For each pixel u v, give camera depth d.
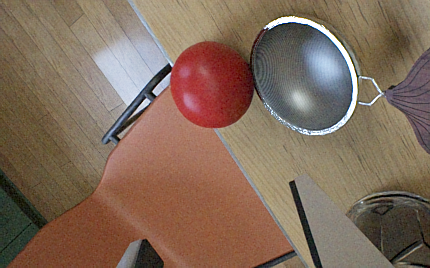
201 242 0.803
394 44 0.218
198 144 0.663
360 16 0.216
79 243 0.758
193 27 0.254
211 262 0.825
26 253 0.696
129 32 1.097
